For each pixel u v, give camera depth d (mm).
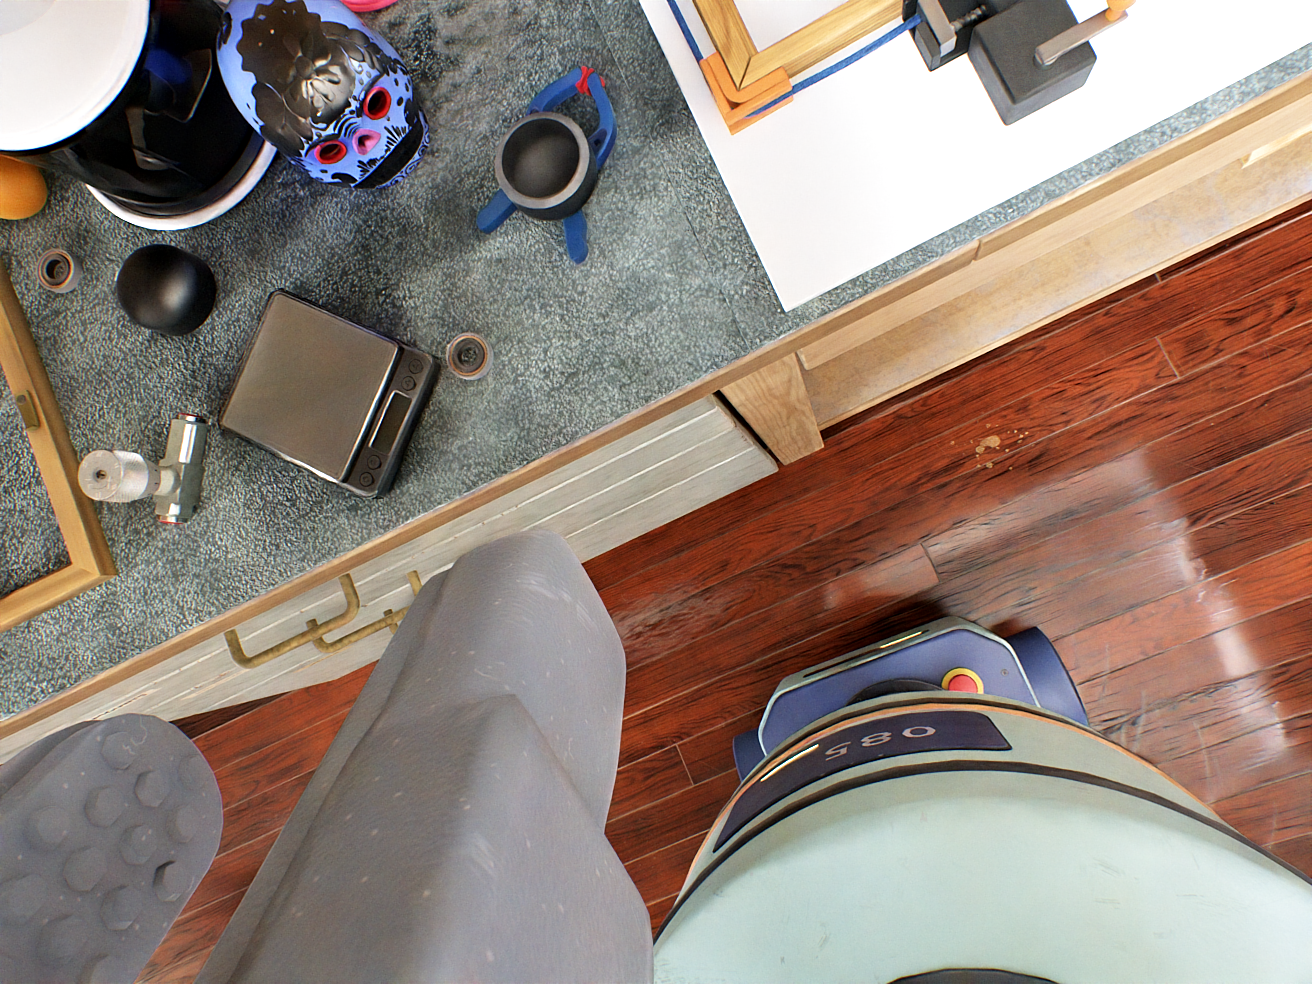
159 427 650
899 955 321
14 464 674
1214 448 1281
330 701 1551
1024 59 503
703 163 576
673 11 577
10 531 670
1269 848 1235
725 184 572
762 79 545
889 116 547
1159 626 1280
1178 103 512
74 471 653
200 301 632
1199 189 1107
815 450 1388
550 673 57
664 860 1407
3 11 514
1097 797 333
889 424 1379
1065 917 311
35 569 664
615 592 1455
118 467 566
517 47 610
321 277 631
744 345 562
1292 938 297
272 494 627
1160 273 1312
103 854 70
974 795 328
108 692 772
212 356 645
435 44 624
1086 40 488
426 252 615
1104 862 309
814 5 561
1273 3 507
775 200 558
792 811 377
